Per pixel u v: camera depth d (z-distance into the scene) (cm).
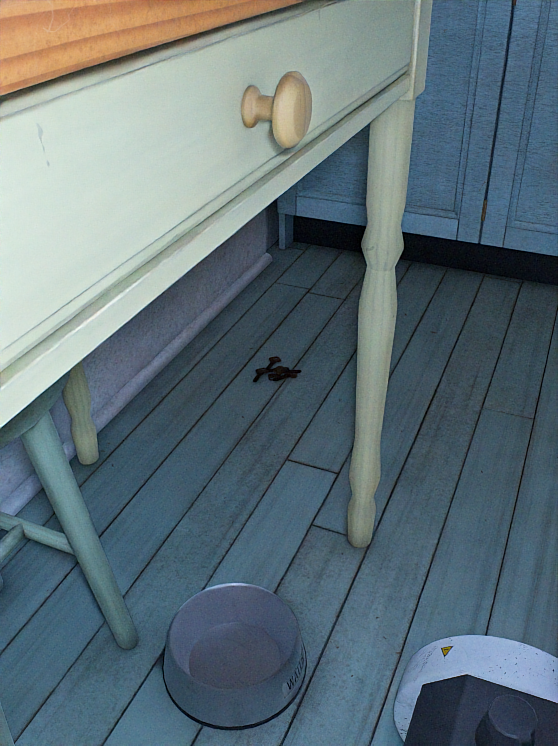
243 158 37.2
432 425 125.4
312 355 144.6
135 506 109.3
